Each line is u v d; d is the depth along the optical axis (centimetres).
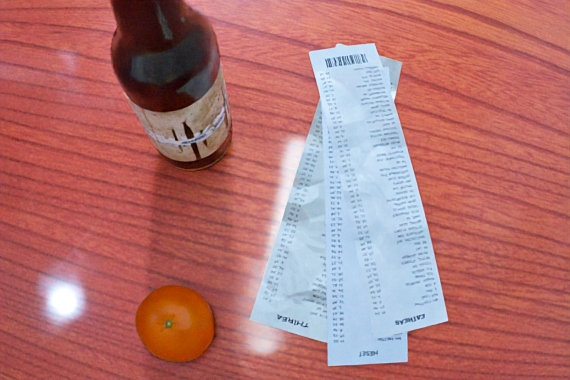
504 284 34.7
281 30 40.5
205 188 36.2
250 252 34.9
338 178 36.6
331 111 38.2
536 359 33.0
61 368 31.6
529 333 33.6
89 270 34.0
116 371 31.9
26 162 36.2
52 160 36.4
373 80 39.1
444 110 38.8
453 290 34.5
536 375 32.6
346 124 37.9
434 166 37.3
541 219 36.3
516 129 38.6
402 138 37.8
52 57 39.2
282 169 36.8
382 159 37.1
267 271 34.5
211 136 31.6
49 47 39.5
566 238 35.9
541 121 39.0
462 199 36.6
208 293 33.9
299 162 36.9
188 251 34.7
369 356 32.9
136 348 32.5
